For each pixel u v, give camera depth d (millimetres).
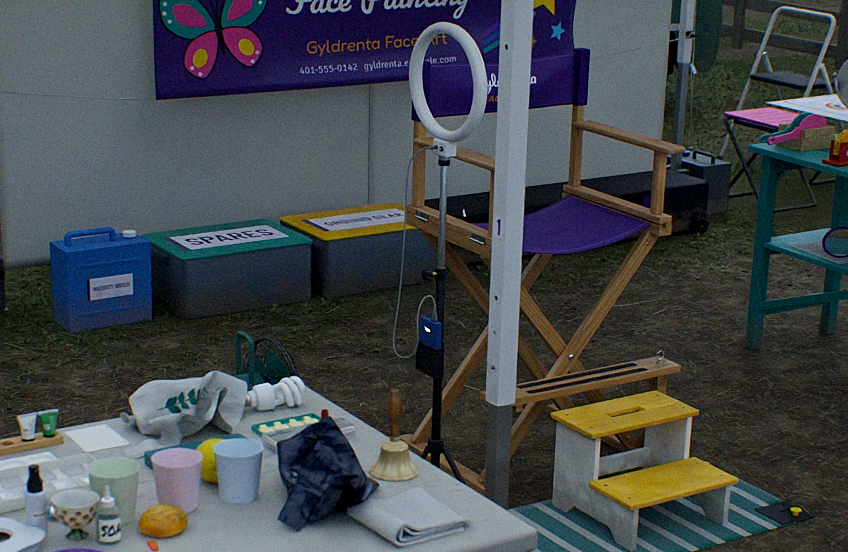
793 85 8108
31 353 5450
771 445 4840
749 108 9724
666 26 7172
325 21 6223
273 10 6092
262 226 6155
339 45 6292
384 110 6550
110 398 5079
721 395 5224
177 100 6074
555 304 6082
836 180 5666
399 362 5447
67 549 2516
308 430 2800
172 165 6141
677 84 7272
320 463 2666
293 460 2678
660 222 4474
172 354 5471
